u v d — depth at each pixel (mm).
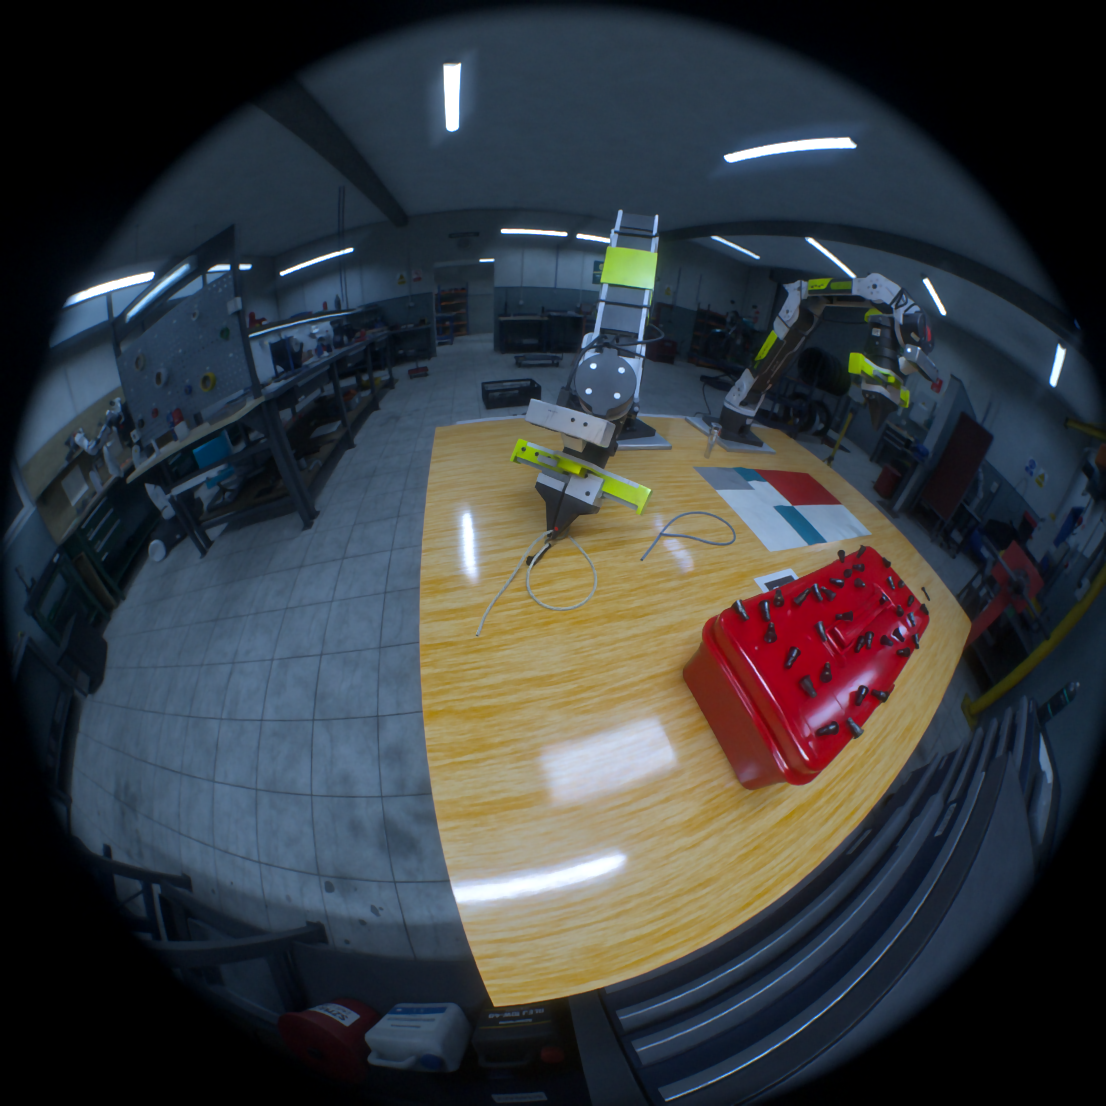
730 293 5805
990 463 1712
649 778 228
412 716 988
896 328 204
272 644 1069
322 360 1634
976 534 2106
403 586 1390
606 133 1101
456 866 166
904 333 197
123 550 1035
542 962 113
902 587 269
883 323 224
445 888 596
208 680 844
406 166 1394
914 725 228
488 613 336
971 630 592
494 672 290
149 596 1016
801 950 119
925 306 1646
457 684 277
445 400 3304
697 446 702
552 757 239
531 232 3825
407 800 780
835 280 273
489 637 316
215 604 1137
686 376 5515
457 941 468
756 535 472
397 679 1077
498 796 212
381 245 3470
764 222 2291
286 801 648
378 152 908
